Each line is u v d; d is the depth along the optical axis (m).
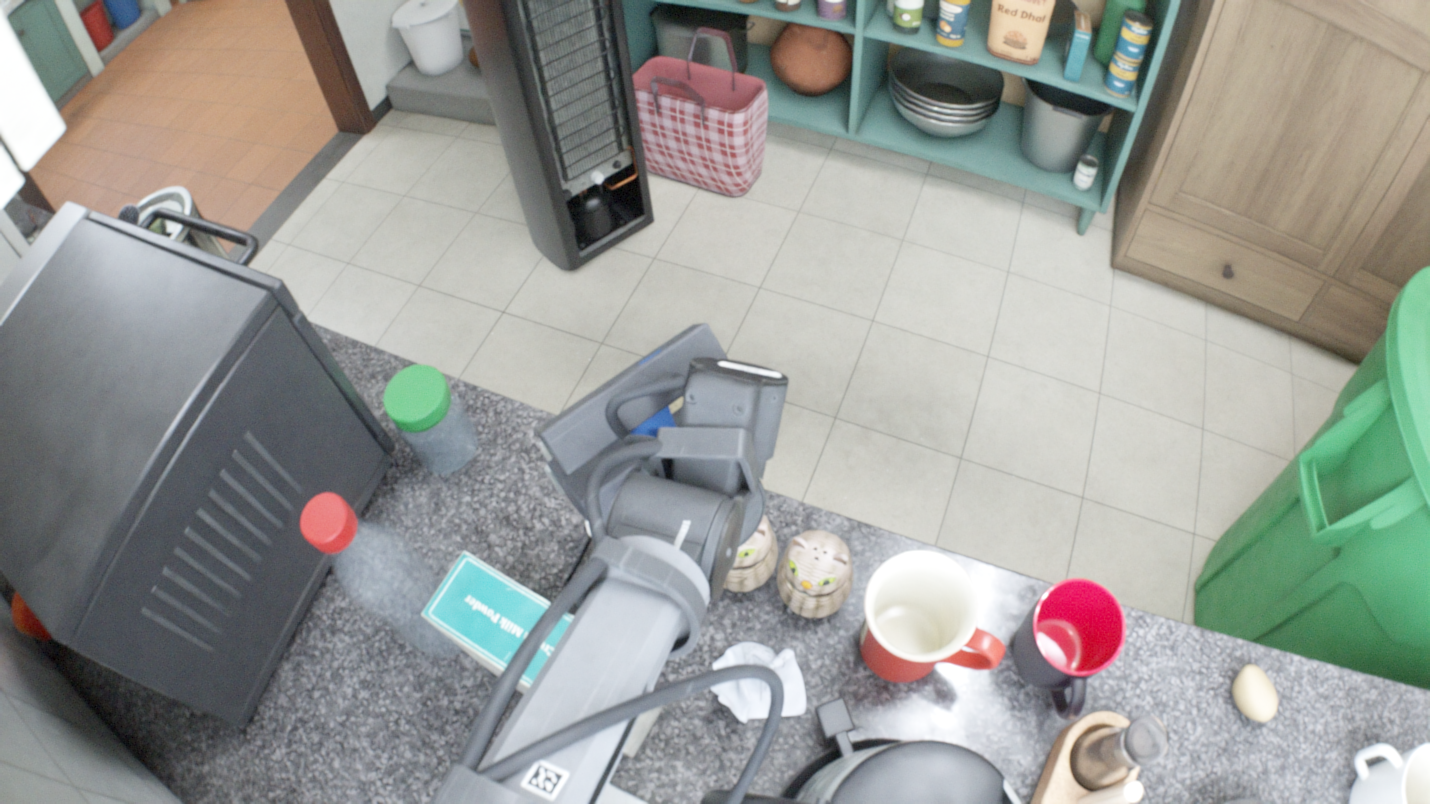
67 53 2.994
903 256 2.064
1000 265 2.041
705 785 0.603
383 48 2.415
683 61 2.070
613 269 2.072
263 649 0.615
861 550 0.715
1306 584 1.036
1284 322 1.813
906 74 2.138
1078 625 0.649
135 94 3.016
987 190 2.205
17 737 0.385
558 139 1.740
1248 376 1.819
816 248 2.088
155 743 0.599
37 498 0.435
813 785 0.509
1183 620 1.482
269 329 0.544
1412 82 1.120
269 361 0.553
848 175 2.246
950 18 1.729
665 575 0.339
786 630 0.677
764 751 0.387
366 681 0.652
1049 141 1.955
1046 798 0.547
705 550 0.370
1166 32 1.477
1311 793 0.538
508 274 2.081
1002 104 2.223
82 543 0.415
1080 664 0.633
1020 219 2.137
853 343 1.912
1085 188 1.998
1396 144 1.248
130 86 3.086
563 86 1.645
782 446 1.764
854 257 2.066
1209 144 1.546
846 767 0.444
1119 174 1.856
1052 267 2.035
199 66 3.047
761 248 2.093
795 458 1.747
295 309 0.570
